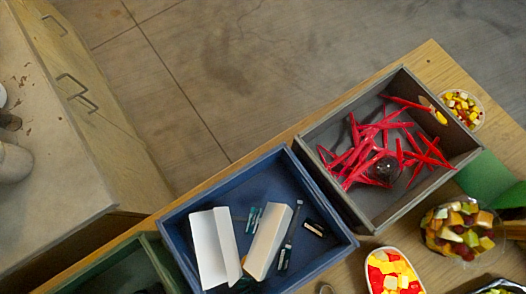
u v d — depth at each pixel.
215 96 1.725
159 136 1.666
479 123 0.749
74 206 0.675
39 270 0.772
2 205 0.679
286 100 1.708
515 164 0.719
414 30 1.816
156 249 0.615
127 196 0.852
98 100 1.211
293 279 0.593
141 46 1.827
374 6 1.870
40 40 0.999
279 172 0.714
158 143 1.655
